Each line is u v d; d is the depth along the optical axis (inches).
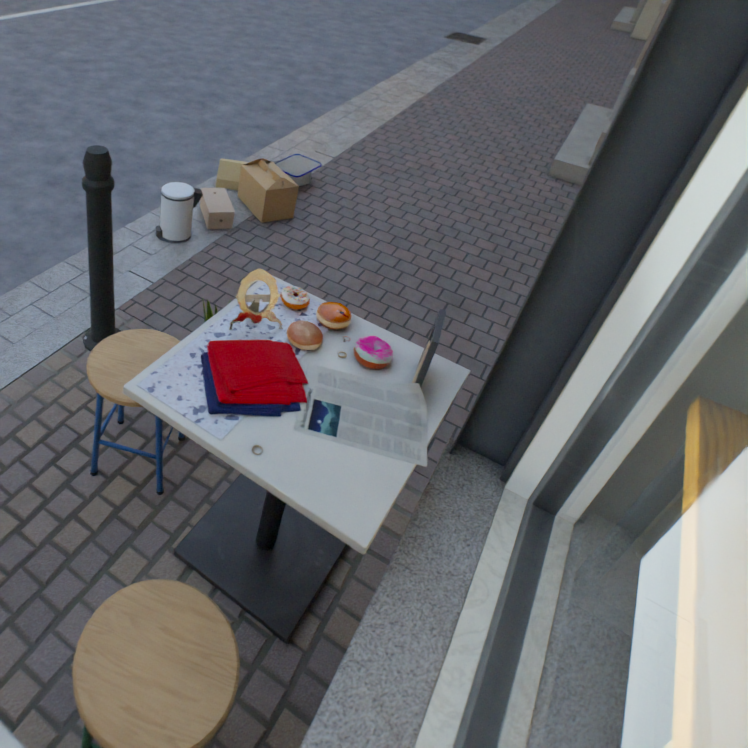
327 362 57.59
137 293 110.77
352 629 65.58
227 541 71.38
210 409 50.75
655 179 39.12
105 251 87.47
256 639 63.97
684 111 36.71
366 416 52.37
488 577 47.10
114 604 48.72
